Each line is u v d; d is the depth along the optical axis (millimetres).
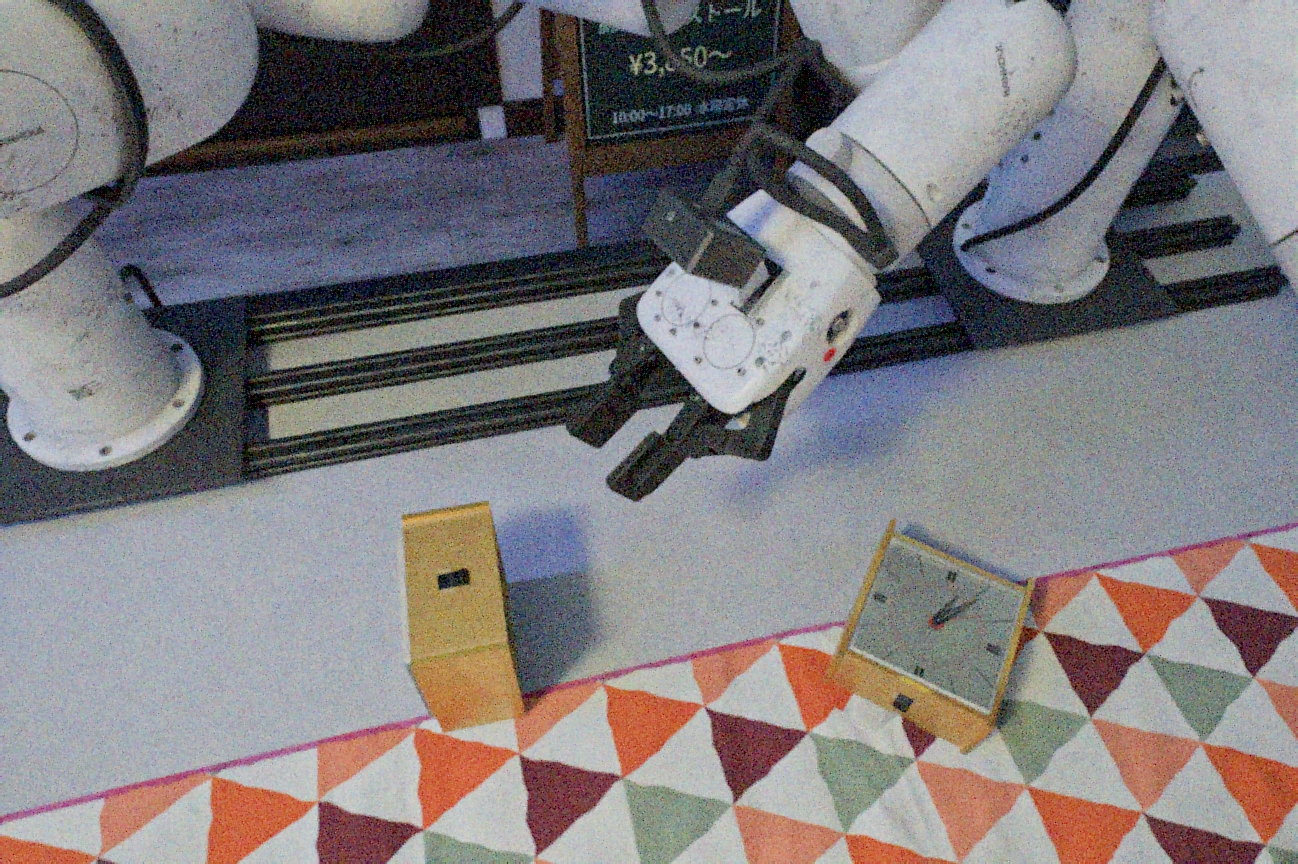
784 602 592
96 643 565
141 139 440
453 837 502
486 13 1908
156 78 441
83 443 609
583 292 750
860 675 530
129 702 544
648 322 482
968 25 416
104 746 529
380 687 552
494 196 2044
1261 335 745
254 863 493
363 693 550
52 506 592
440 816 509
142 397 607
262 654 563
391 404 681
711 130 1785
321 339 718
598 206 2033
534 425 665
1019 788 526
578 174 1772
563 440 665
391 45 2004
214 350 674
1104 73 586
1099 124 610
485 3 1890
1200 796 526
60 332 536
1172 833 514
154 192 2019
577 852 499
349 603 584
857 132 430
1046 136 641
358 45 1987
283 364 702
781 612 588
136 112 430
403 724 538
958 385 706
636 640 574
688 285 472
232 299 705
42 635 568
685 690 555
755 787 522
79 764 523
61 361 549
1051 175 653
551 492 638
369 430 643
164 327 686
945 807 518
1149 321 751
